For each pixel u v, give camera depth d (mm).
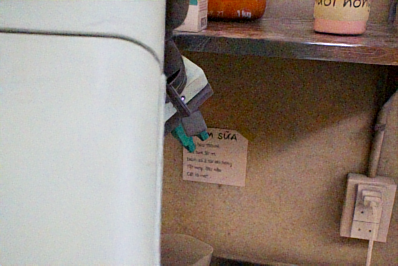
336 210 931
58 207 105
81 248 102
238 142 930
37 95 112
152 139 119
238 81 890
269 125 904
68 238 103
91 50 117
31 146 108
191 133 509
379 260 945
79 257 102
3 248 101
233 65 882
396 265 940
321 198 930
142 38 122
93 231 104
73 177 107
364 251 946
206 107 923
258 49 590
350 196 874
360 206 869
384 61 560
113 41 118
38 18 118
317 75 851
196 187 988
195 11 610
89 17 119
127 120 113
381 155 872
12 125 109
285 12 828
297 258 988
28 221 103
